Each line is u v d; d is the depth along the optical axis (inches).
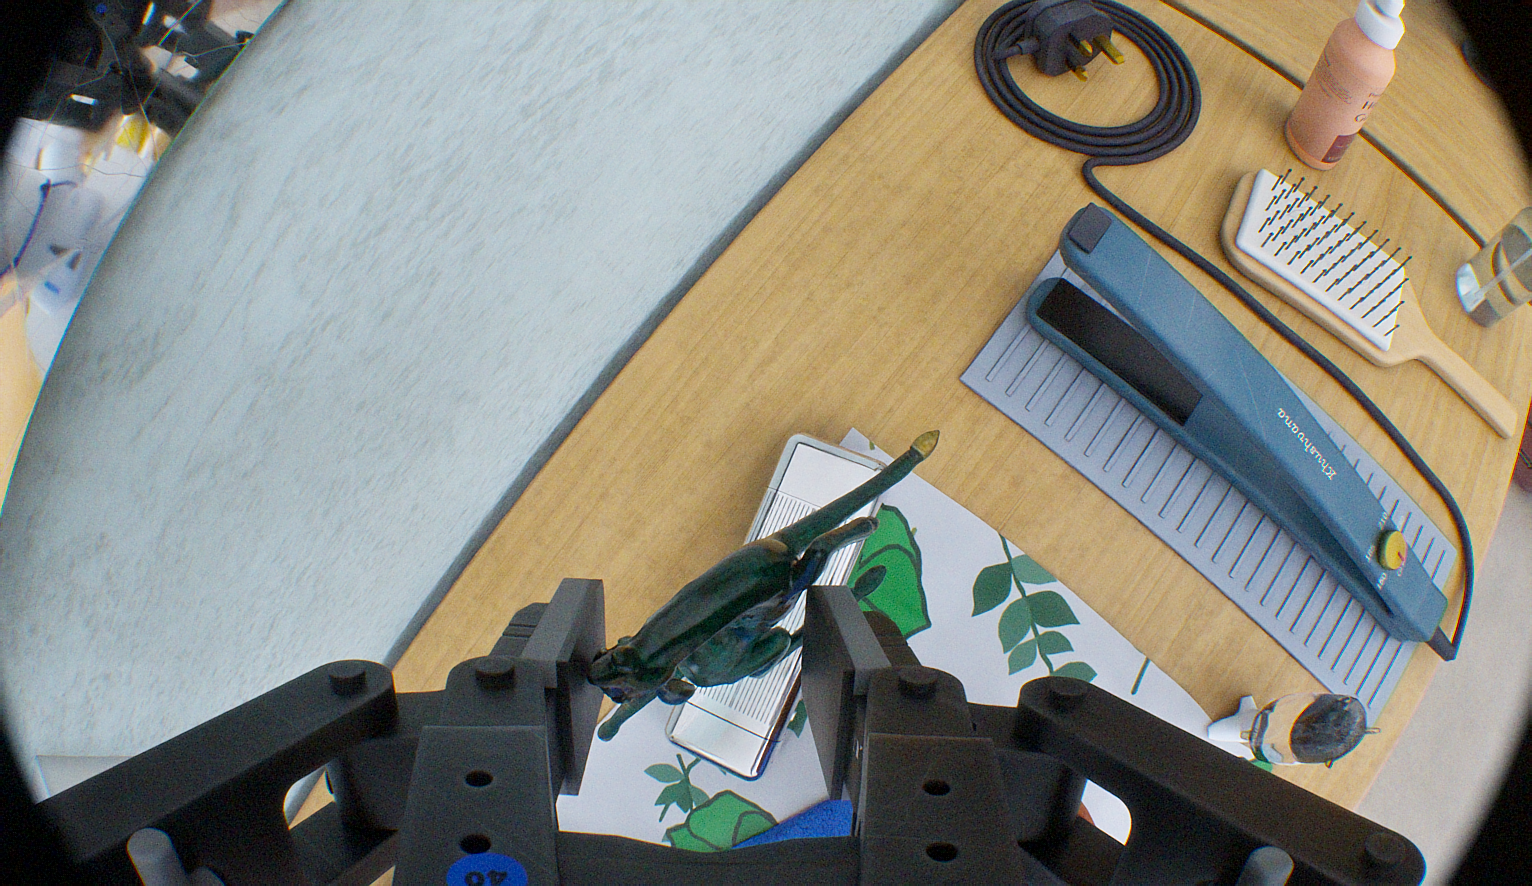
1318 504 9.56
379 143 8.12
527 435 15.27
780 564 4.73
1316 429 9.59
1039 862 2.96
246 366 8.39
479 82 8.75
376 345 10.34
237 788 1.98
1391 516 10.72
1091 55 13.30
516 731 2.42
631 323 15.75
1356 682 10.24
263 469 9.67
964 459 13.39
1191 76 13.85
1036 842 3.12
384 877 13.95
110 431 6.73
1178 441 12.16
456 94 8.59
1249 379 9.74
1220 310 12.78
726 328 15.10
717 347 15.05
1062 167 14.27
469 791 2.01
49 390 5.55
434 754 2.18
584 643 4.11
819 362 14.47
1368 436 11.35
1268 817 2.00
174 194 5.98
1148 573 12.07
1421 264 11.61
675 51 11.23
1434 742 29.81
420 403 11.99
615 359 16.16
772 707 12.11
